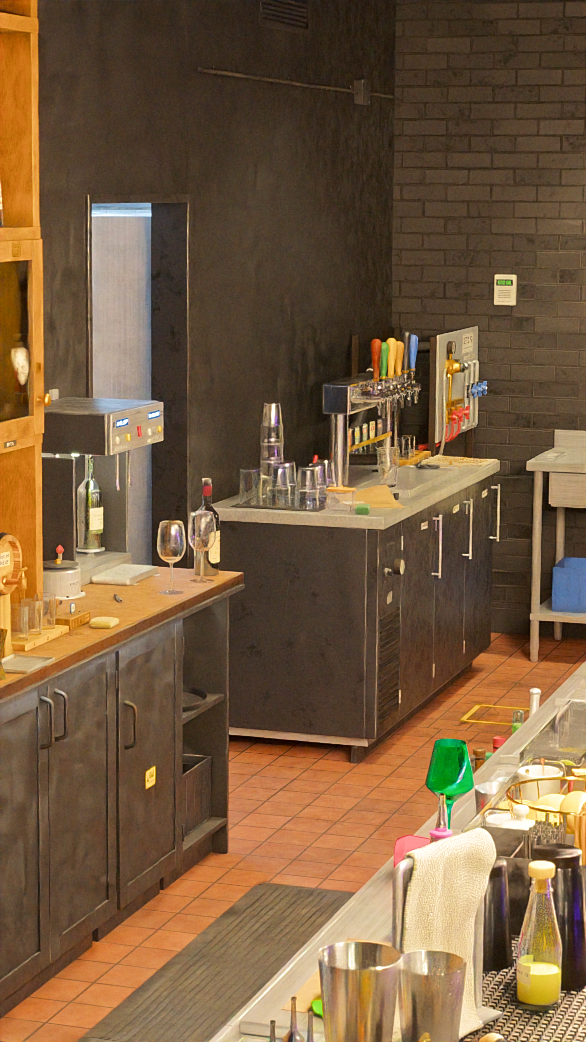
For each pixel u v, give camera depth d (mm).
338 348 9801
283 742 8502
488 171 10330
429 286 10494
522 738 5389
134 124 7493
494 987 2853
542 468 9809
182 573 6943
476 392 10193
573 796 3355
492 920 2906
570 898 2837
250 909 6529
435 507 8770
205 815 7012
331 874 6877
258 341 8795
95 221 8196
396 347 8793
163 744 6467
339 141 9655
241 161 8501
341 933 3976
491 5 10221
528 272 10335
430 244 10465
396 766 8162
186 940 6268
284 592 8175
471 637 9456
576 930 2844
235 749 8391
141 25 7505
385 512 8130
